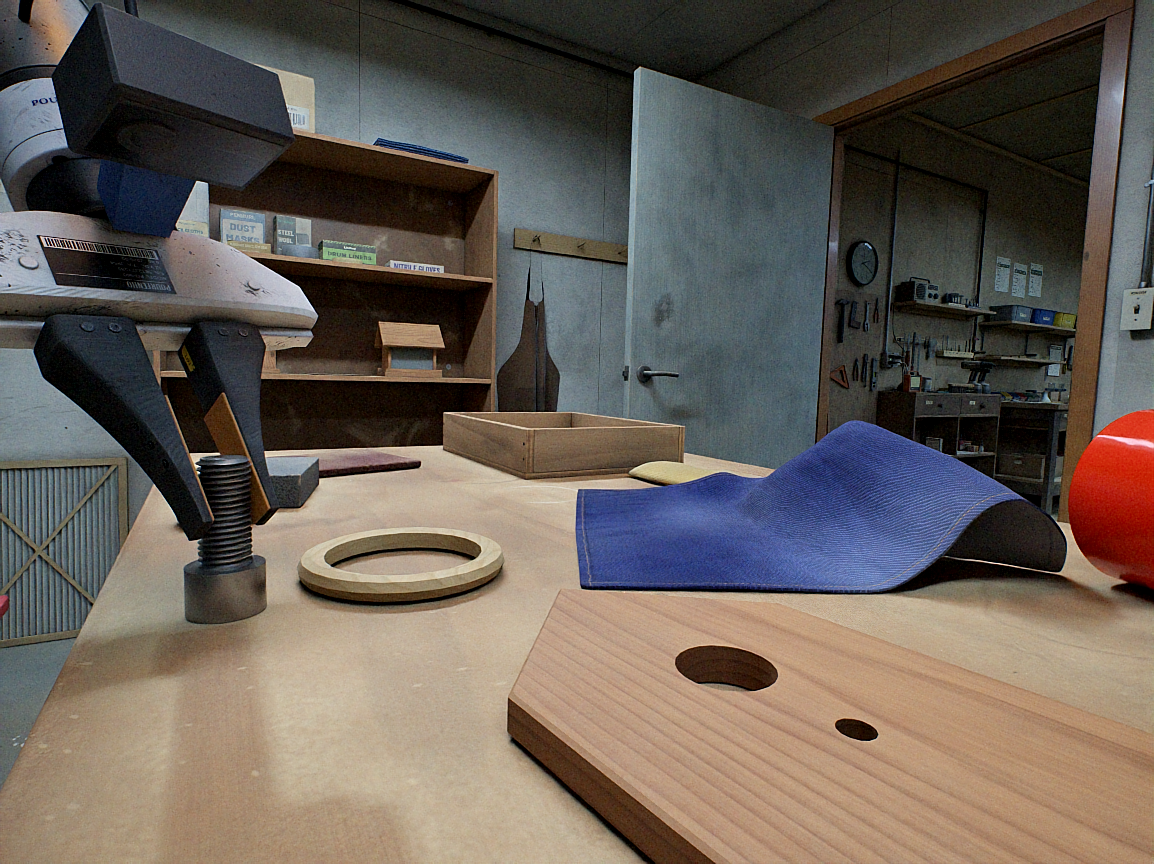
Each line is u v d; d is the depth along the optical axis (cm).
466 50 284.5
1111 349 188.1
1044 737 16.2
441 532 36.2
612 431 66.8
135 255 27.2
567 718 16.5
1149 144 179.5
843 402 437.6
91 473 226.2
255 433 27.6
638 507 49.1
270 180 249.4
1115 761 15.3
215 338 28.5
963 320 505.8
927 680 19.2
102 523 227.3
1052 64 375.6
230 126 24.4
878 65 251.3
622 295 338.8
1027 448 577.2
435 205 283.2
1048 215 558.7
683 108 231.1
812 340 273.8
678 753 15.1
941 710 17.4
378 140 237.3
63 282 24.3
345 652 23.0
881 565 32.9
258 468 26.9
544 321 310.9
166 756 16.6
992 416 486.6
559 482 61.0
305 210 256.7
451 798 15.3
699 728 16.2
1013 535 35.3
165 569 31.7
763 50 303.0
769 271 258.3
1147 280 179.3
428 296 285.3
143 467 25.3
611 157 327.6
